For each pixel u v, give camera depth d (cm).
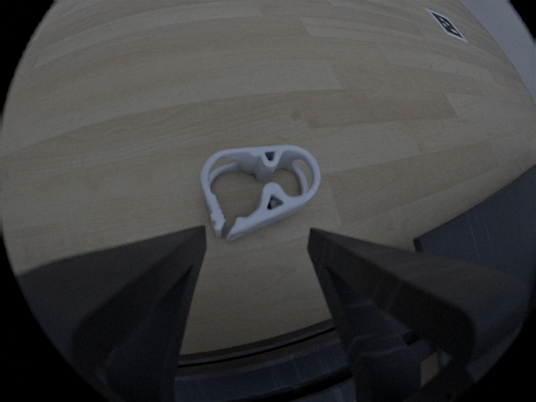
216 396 7.1
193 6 20.6
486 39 42.3
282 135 16.8
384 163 17.8
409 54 24.8
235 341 11.6
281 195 12.6
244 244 13.8
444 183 18.6
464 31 37.1
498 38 44.5
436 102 22.5
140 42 17.6
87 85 15.1
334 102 18.9
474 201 18.9
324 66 20.3
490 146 22.9
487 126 24.3
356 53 22.1
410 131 19.7
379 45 23.8
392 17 28.0
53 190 11.8
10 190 10.5
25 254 9.5
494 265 11.4
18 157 11.5
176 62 17.4
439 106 22.4
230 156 13.2
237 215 14.3
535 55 33.8
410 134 19.6
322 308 13.2
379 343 5.6
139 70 16.5
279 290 13.2
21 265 9.1
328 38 22.1
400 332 9.6
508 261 11.8
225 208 14.3
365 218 15.9
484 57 34.7
